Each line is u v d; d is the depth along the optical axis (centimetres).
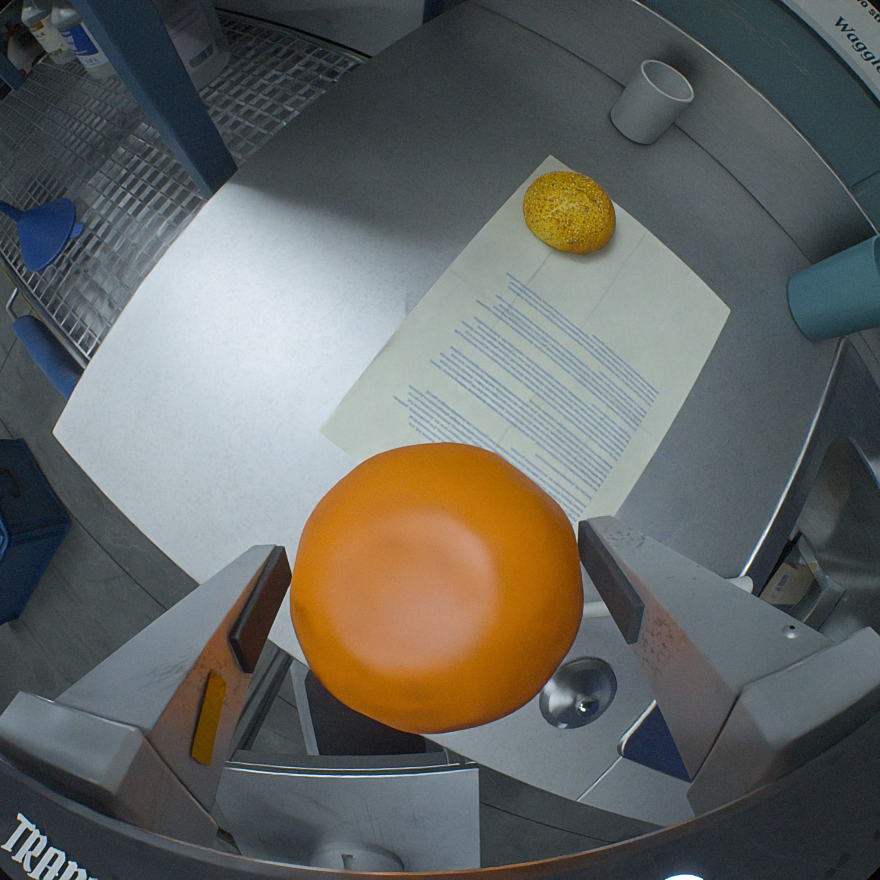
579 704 29.7
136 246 43.4
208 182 32.4
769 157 29.3
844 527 48.1
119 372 29.6
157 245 47.3
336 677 7.4
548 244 31.8
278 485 30.7
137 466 29.7
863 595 46.5
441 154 32.2
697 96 29.2
